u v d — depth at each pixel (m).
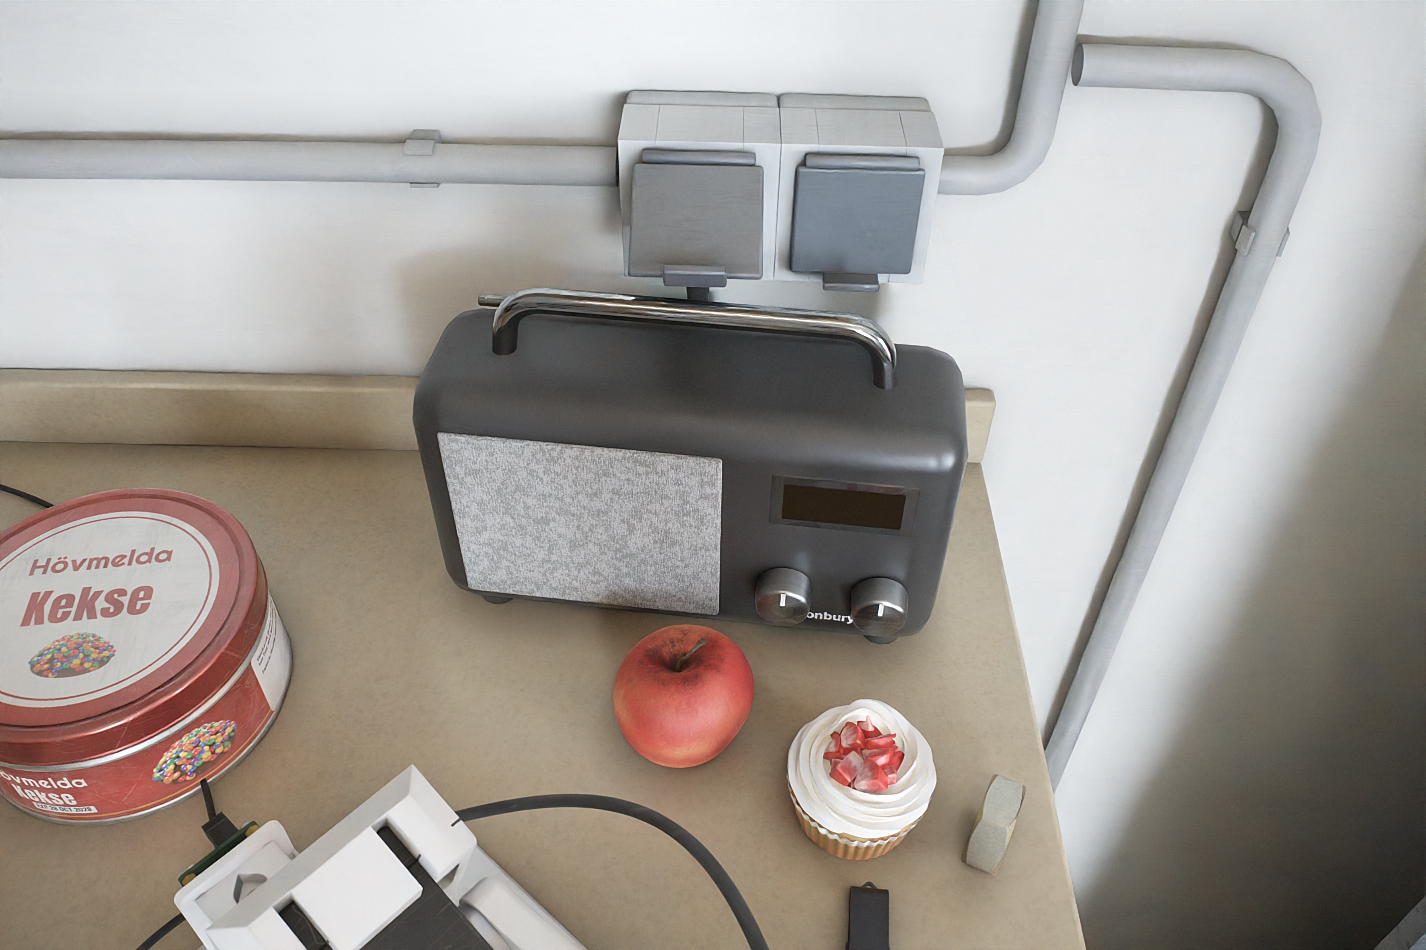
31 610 0.519
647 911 0.495
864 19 0.533
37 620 0.515
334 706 0.569
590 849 0.516
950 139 0.575
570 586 0.578
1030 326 0.655
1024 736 0.564
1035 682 0.891
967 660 0.598
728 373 0.523
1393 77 0.547
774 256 0.561
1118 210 0.601
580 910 0.494
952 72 0.550
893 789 0.492
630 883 0.504
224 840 0.422
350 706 0.569
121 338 0.668
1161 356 0.668
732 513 0.530
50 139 0.579
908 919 0.494
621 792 0.537
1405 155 0.576
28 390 0.676
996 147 0.578
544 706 0.572
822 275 0.560
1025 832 0.525
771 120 0.535
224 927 0.220
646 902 0.498
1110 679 0.888
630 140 0.518
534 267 0.631
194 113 0.569
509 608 0.617
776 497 0.519
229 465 0.695
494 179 0.566
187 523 0.562
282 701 0.568
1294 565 0.794
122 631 0.512
